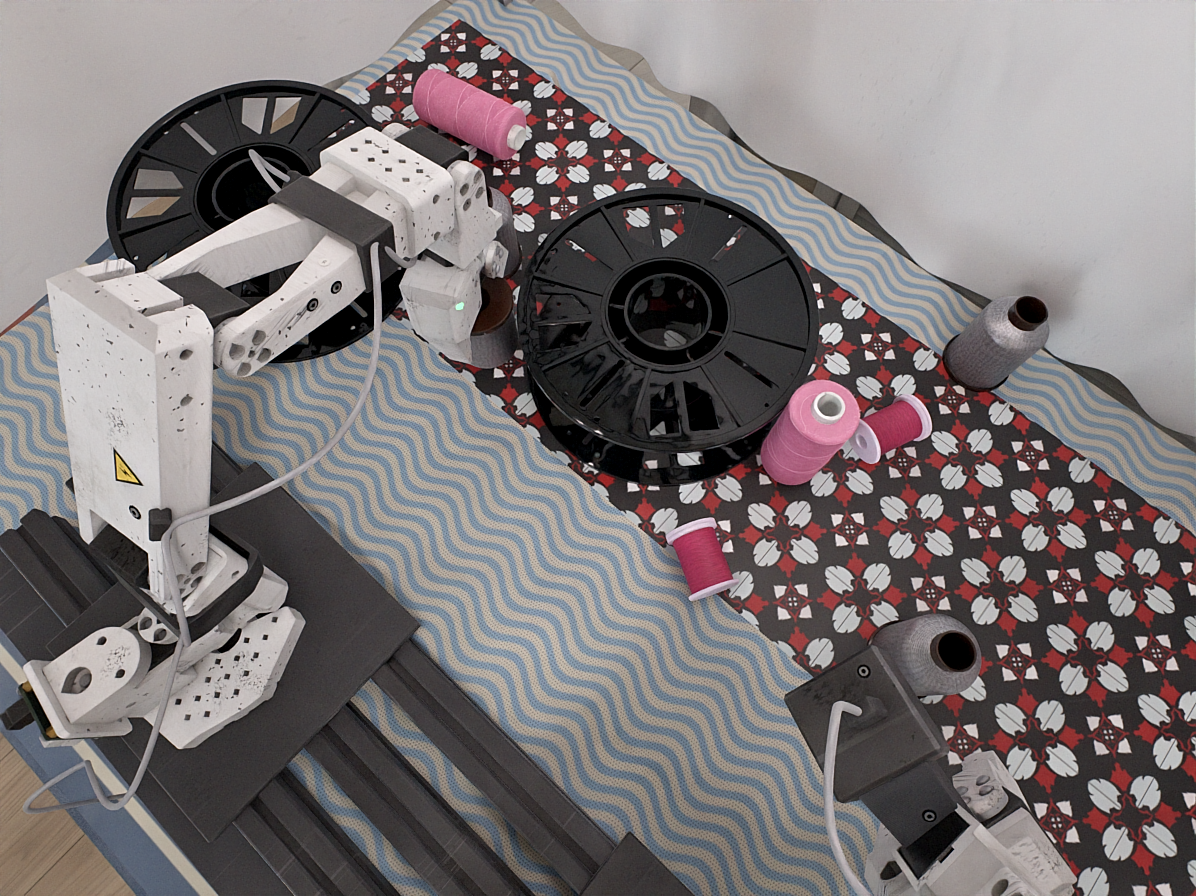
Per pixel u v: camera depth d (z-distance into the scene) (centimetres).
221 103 52.5
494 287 47.0
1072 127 41.6
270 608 40.3
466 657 46.1
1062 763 44.3
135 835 104.3
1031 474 50.8
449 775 43.7
